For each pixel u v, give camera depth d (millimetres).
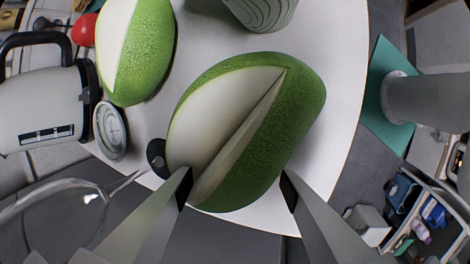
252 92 77
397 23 508
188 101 78
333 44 104
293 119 69
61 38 104
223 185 74
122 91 105
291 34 112
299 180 92
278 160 77
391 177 800
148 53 97
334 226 51
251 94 77
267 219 163
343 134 120
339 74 109
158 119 170
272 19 86
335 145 124
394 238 547
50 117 119
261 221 166
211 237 208
